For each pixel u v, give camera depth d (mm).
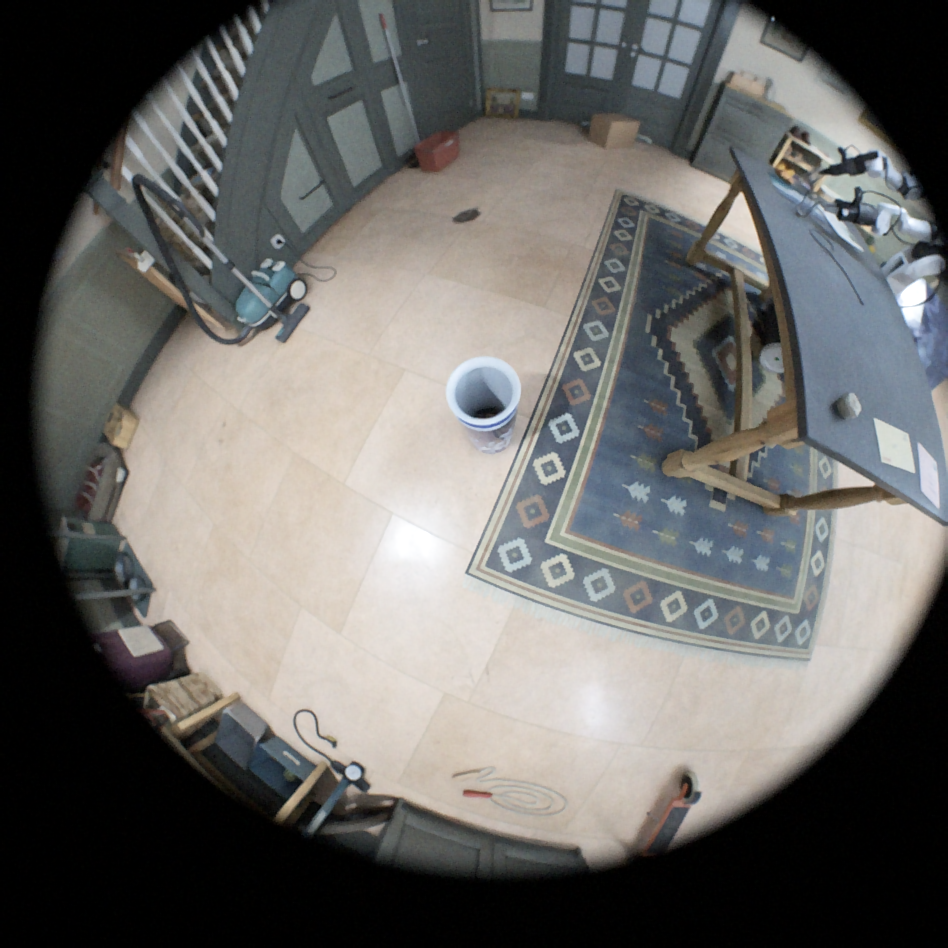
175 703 454
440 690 804
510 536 1028
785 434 487
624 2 1140
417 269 1544
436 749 693
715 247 1654
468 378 863
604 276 1496
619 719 729
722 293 1476
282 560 977
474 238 1636
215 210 955
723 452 724
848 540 892
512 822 530
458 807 566
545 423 1188
